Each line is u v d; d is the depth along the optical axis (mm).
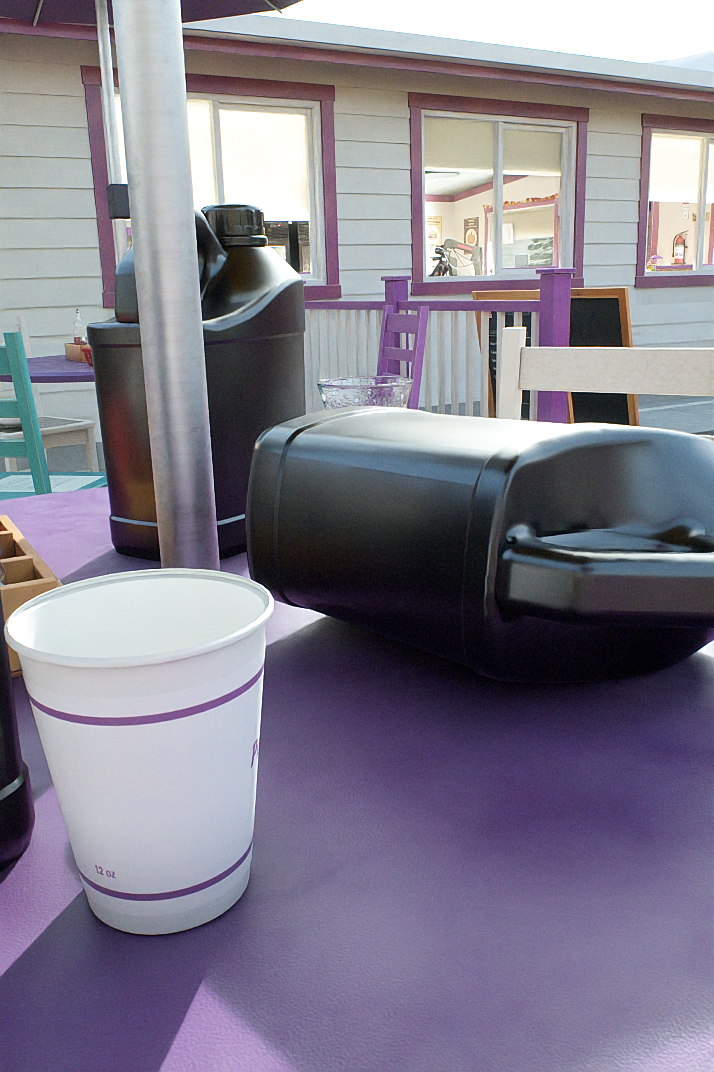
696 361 1339
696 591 398
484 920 311
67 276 4785
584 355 1424
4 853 343
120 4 482
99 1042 265
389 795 391
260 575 552
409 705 474
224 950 301
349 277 5598
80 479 2533
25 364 2111
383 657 537
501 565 415
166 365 530
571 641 465
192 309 529
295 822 373
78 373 2641
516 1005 274
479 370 6231
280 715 468
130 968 294
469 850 351
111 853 296
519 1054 256
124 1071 254
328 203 5405
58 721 281
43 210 4657
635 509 460
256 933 309
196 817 295
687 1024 264
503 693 484
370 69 5361
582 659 472
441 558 442
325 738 442
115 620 346
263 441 542
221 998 280
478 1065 253
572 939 301
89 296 4866
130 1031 268
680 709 459
